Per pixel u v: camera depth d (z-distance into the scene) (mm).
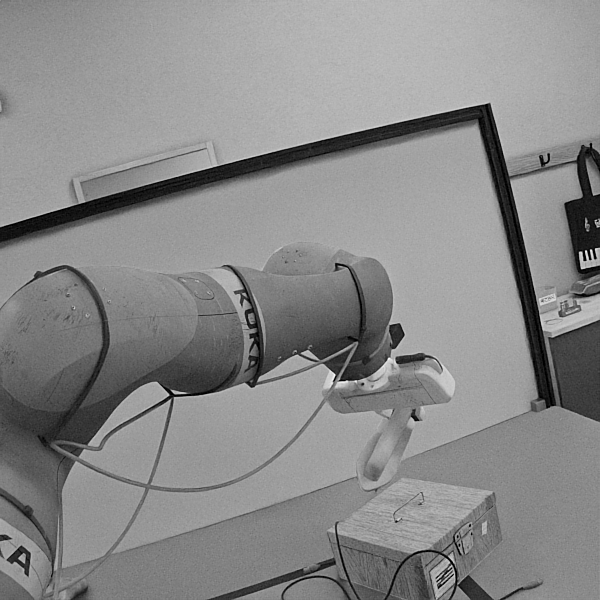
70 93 2179
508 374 1620
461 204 1560
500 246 1589
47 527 457
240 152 2316
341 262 827
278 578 1182
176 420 1458
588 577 916
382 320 823
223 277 707
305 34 2331
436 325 1569
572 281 2630
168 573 1300
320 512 1415
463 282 1575
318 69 2350
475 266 1579
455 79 2461
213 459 1482
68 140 2191
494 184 1574
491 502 1078
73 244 1385
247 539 1374
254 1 2284
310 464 1530
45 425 536
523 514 1162
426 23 2421
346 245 1509
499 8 2480
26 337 504
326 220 1495
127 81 2217
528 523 1126
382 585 1044
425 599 972
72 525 1426
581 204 2572
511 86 2512
